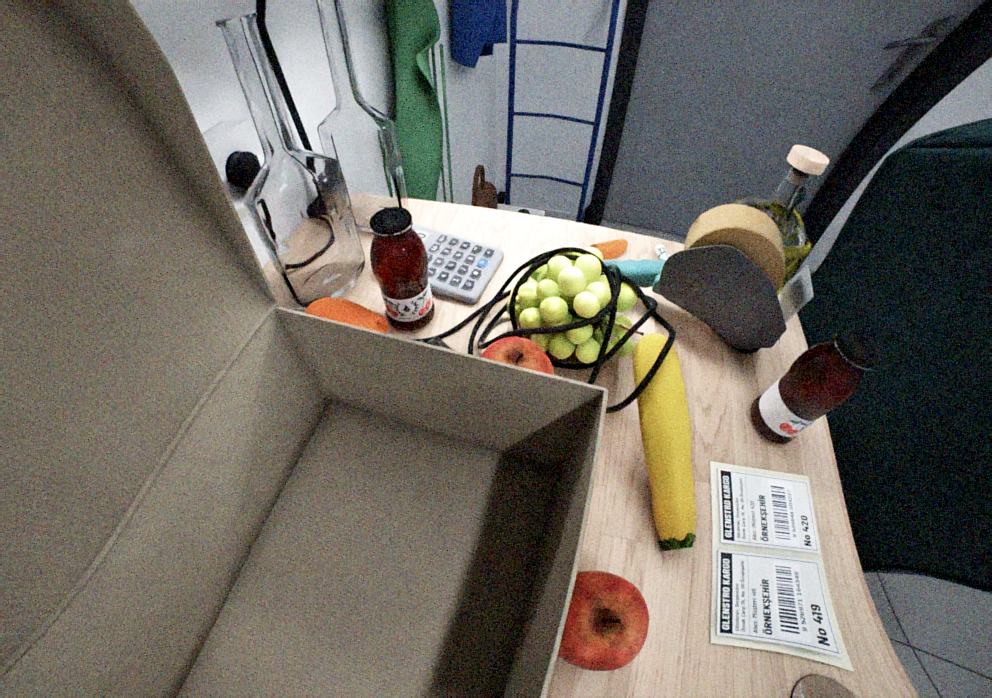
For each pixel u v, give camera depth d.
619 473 0.330
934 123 1.081
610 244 0.489
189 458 0.215
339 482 0.329
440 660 0.243
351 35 0.551
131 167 0.159
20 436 0.131
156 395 0.192
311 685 0.230
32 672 0.142
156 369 0.191
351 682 0.233
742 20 1.097
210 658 0.236
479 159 1.529
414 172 0.781
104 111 0.142
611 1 1.122
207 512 0.236
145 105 0.153
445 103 0.674
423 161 0.762
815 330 0.845
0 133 0.117
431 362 0.256
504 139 1.712
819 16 1.029
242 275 0.241
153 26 0.275
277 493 0.317
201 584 0.235
